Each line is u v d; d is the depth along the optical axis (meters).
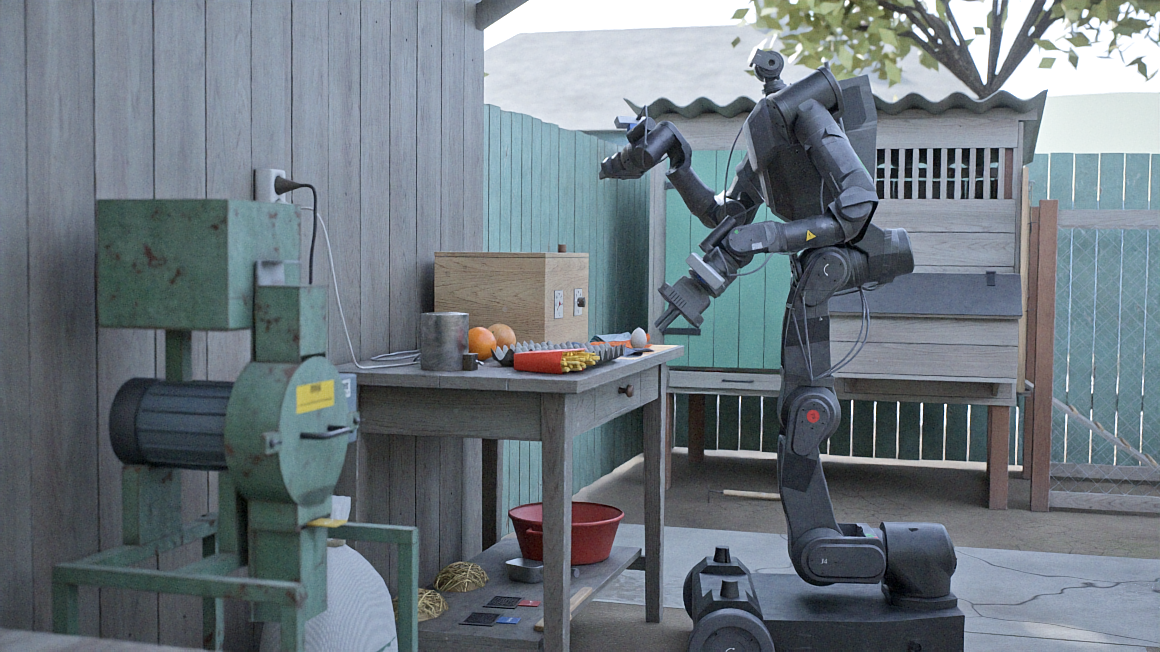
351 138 3.062
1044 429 5.287
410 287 3.411
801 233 2.932
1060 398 6.256
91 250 2.160
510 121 4.575
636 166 3.443
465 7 3.727
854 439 6.530
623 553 3.632
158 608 2.369
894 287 5.213
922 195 6.181
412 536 2.217
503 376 2.749
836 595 3.315
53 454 2.081
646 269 6.575
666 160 5.630
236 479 1.979
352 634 2.492
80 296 2.136
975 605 3.876
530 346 3.097
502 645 2.831
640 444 6.553
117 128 2.217
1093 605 3.884
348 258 3.064
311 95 2.868
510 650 2.827
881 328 5.109
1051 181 6.215
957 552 4.565
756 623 3.029
